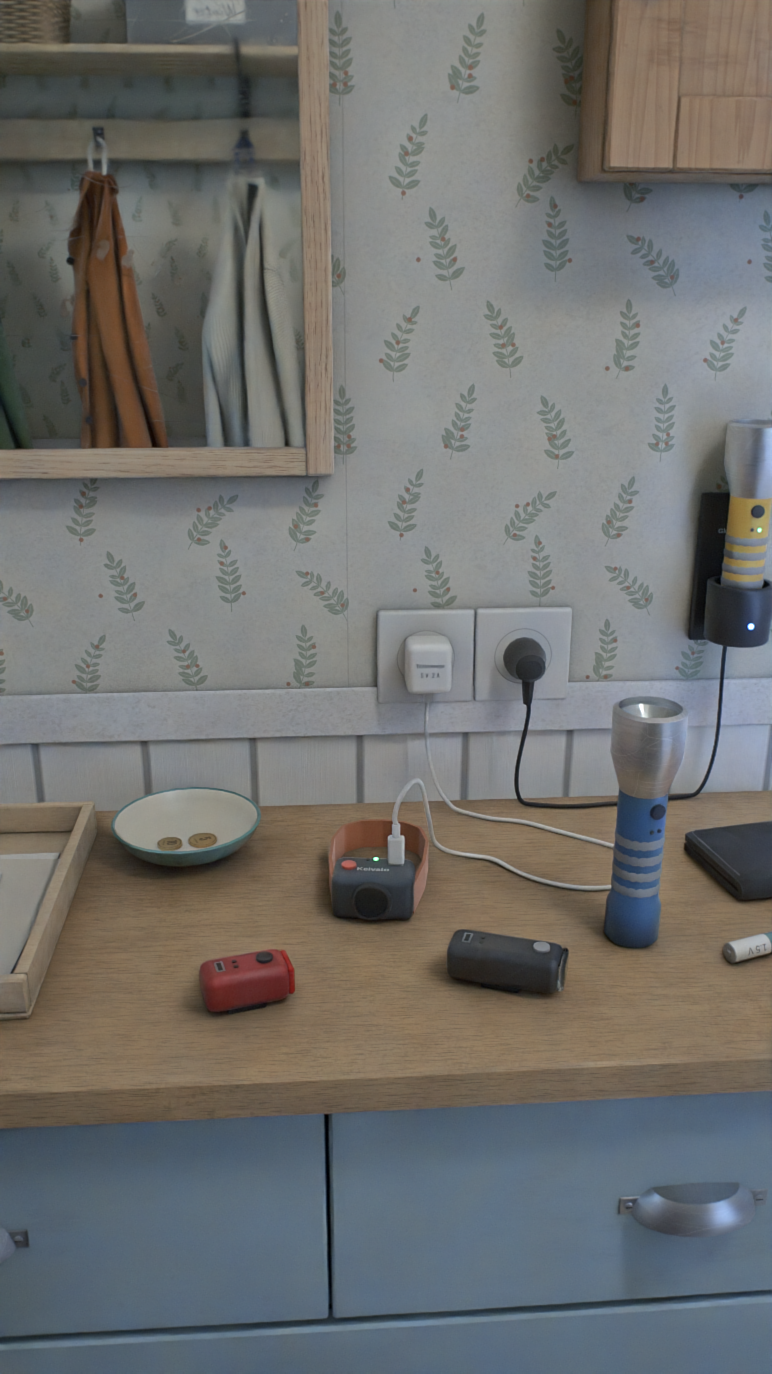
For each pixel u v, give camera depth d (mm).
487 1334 764
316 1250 728
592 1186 726
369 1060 670
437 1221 727
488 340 897
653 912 775
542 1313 763
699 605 976
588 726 1009
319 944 789
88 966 762
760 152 786
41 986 740
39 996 730
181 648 964
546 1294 755
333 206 855
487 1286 749
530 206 865
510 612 965
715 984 743
